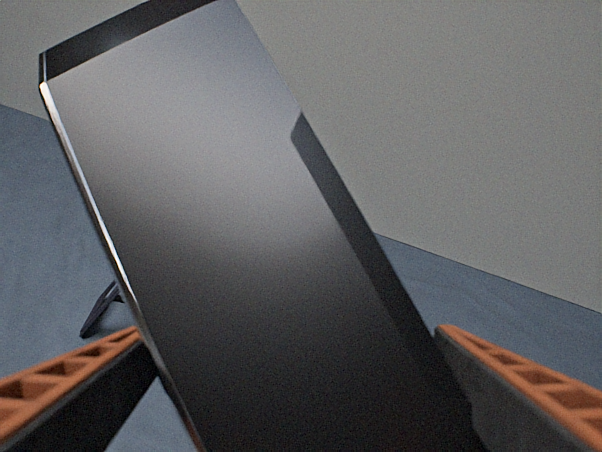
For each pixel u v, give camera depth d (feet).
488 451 0.293
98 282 1.688
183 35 0.367
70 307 1.559
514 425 0.237
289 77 2.071
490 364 0.283
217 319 0.316
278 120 0.348
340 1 1.821
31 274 1.673
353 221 0.331
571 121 1.631
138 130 0.348
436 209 2.033
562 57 1.553
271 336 0.313
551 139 1.691
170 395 0.305
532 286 1.980
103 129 0.349
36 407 0.198
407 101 1.882
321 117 2.088
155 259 0.326
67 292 1.620
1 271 1.663
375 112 1.965
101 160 0.343
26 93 2.952
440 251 2.113
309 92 2.060
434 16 1.690
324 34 1.912
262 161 0.341
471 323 1.743
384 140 2.002
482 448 0.293
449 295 1.879
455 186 1.948
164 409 1.272
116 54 0.364
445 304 1.825
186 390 0.305
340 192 0.337
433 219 2.060
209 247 0.327
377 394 0.303
